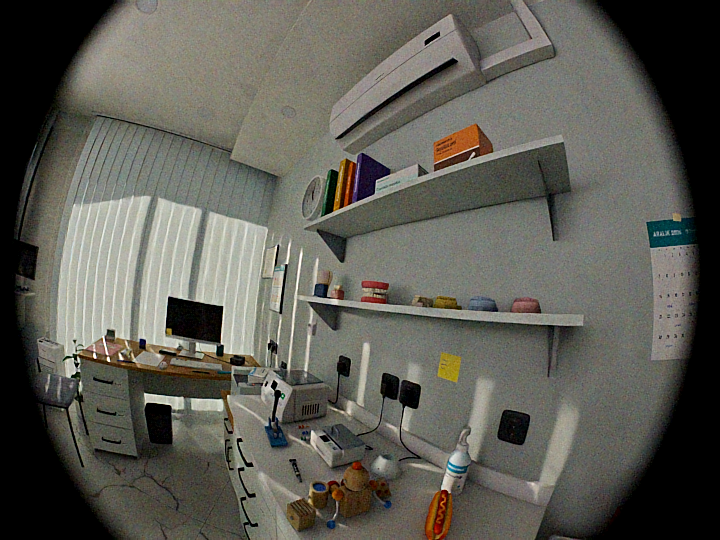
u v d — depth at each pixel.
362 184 0.922
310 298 0.984
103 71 0.764
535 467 0.386
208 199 2.135
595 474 0.247
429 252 0.815
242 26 0.905
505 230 0.600
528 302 0.409
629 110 0.259
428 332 0.764
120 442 0.858
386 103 0.906
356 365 1.021
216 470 1.272
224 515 0.884
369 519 0.380
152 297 1.740
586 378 0.354
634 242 0.293
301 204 1.836
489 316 0.410
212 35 0.914
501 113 0.624
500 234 0.612
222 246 2.239
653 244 0.244
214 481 1.149
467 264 0.690
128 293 1.574
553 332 0.440
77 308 1.166
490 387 0.558
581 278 0.410
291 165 2.221
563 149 0.326
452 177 0.549
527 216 0.548
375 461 0.583
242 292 2.358
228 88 1.408
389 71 0.838
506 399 0.513
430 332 0.758
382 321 0.943
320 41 0.919
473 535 0.297
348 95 1.100
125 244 1.559
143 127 1.578
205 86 1.340
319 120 1.563
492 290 0.611
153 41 0.778
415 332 0.807
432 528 0.311
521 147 0.385
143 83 1.099
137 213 1.631
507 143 0.607
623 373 0.276
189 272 2.001
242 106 1.629
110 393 0.898
